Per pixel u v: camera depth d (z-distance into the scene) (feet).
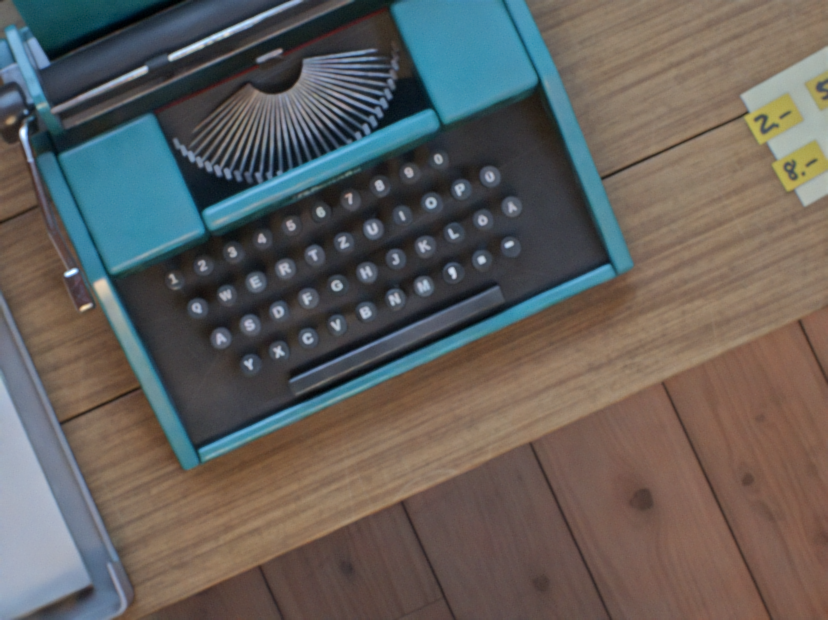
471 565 6.725
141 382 4.120
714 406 6.759
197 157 4.144
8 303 4.316
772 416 6.756
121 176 4.043
